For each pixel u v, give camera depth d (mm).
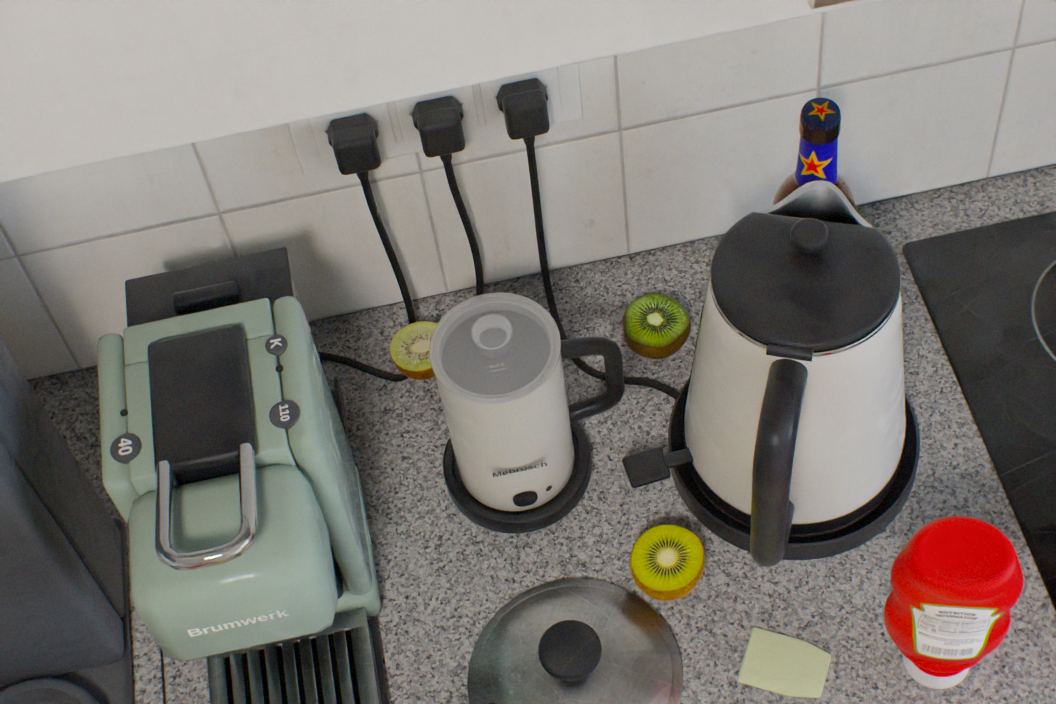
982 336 1233
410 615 1147
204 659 1143
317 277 1262
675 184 1254
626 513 1178
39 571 1011
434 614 1146
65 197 1141
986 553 966
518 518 1157
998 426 1186
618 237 1293
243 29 627
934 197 1321
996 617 989
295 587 916
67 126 650
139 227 1179
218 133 669
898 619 1025
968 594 955
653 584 1107
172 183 1150
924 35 1175
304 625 952
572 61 674
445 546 1177
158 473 933
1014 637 1095
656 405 1230
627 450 1209
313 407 972
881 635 1105
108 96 642
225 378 970
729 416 1069
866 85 1206
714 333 1036
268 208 1189
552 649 1062
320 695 1102
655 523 1171
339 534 1040
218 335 989
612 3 653
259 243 1218
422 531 1186
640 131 1199
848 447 1066
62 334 1258
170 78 640
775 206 1058
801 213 1076
